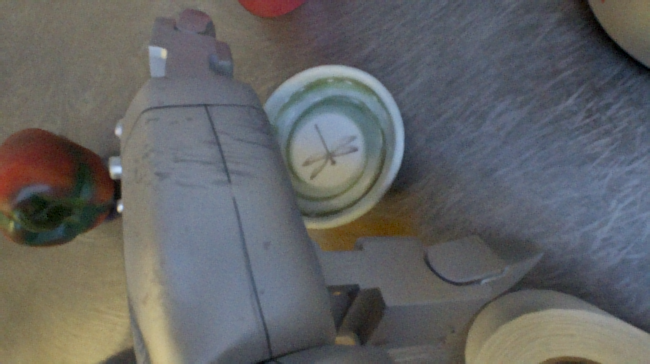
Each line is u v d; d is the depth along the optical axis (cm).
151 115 7.4
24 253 31.7
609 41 16.4
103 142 29.7
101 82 31.0
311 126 20.8
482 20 18.8
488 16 18.7
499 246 11.5
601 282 15.1
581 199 15.8
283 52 23.7
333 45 22.2
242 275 6.1
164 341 5.6
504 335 12.3
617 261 15.0
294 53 23.3
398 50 20.4
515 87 17.6
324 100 20.6
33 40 36.7
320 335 6.3
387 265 9.4
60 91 33.3
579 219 15.8
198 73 9.8
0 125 36.7
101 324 26.5
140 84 28.9
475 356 12.7
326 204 19.4
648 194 14.9
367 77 18.3
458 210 17.8
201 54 11.1
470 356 13.7
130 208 6.8
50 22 35.9
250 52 24.8
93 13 33.1
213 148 7.2
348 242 19.9
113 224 27.7
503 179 17.2
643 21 13.3
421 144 19.1
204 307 5.7
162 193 6.3
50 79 34.3
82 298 27.8
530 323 12.1
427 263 10.0
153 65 11.1
